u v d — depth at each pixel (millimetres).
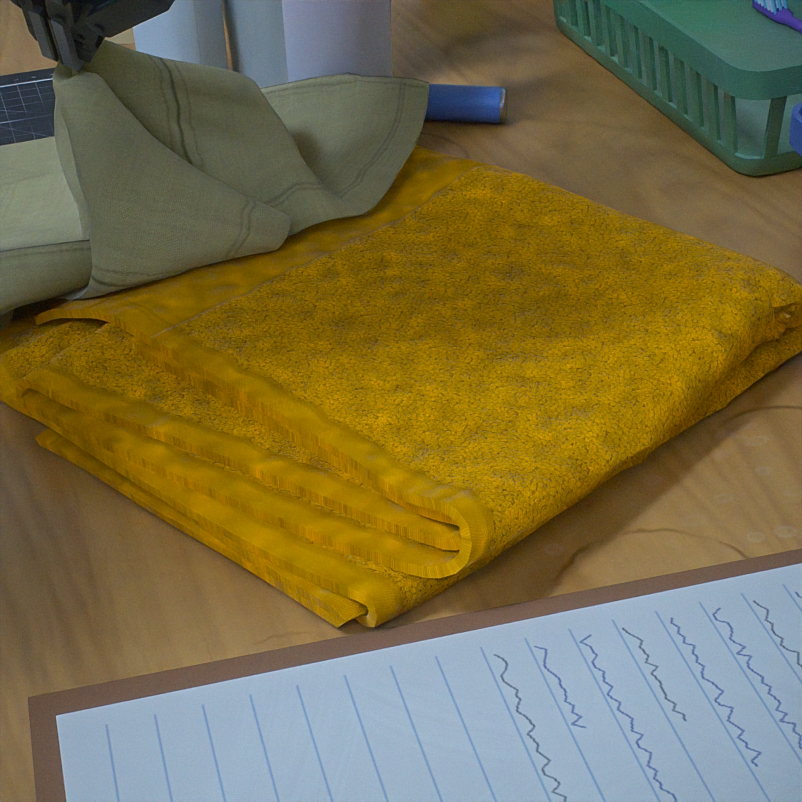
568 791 470
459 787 472
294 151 706
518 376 598
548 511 543
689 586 542
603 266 662
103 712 503
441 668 514
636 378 593
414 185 724
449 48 948
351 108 770
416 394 591
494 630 527
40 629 542
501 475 541
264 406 590
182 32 857
